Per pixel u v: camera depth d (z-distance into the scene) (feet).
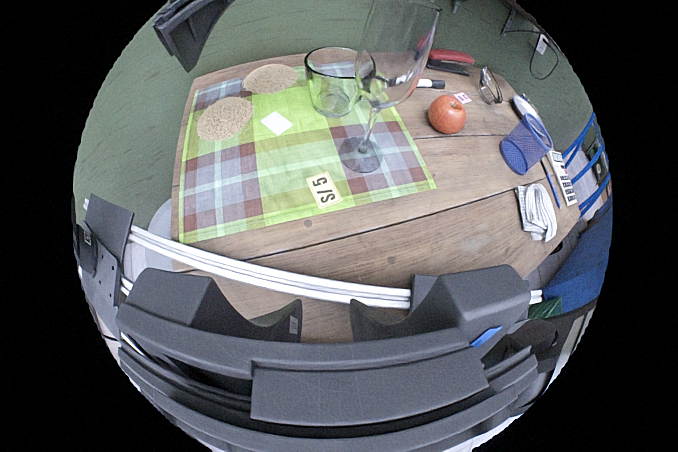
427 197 0.957
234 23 0.911
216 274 0.678
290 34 1.152
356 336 0.373
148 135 1.352
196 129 0.956
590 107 2.143
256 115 1.021
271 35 1.111
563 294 2.422
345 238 0.846
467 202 0.983
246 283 0.713
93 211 0.601
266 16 0.956
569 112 2.667
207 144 0.927
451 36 1.339
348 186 0.924
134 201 1.964
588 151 6.836
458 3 0.938
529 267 0.890
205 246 0.759
